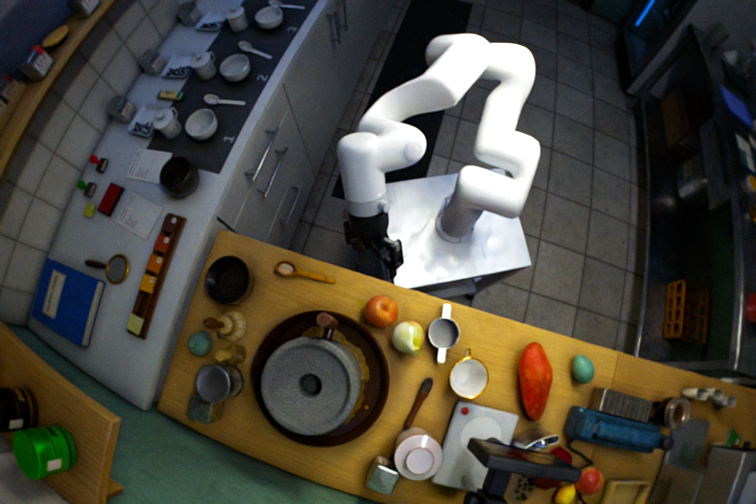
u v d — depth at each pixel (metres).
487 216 1.069
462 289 1.523
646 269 1.527
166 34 1.098
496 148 0.735
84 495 0.317
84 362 0.811
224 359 0.760
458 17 2.209
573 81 2.051
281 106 1.136
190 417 0.747
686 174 1.505
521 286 1.722
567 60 2.103
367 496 0.761
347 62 1.647
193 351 0.824
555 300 1.696
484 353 0.841
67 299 0.823
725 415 0.727
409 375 0.835
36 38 0.592
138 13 0.917
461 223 0.923
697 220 1.569
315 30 1.159
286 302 0.890
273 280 0.906
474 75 0.604
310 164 1.650
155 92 1.032
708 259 1.528
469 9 2.234
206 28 1.095
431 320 0.867
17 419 0.300
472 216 0.868
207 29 1.078
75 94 0.821
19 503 0.236
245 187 1.084
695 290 1.406
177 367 0.854
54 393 0.354
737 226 0.881
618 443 0.701
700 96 1.621
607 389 0.742
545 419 0.790
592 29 2.204
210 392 0.741
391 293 0.887
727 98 1.003
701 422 0.717
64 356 0.815
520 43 2.141
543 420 0.789
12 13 0.466
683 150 1.620
